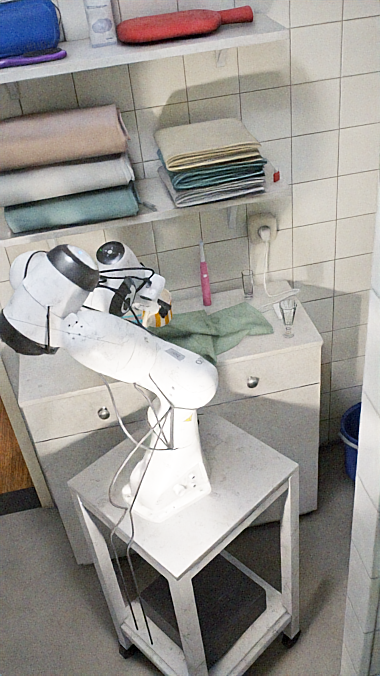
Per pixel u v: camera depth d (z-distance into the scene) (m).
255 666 2.035
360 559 0.953
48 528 2.542
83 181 1.602
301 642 2.082
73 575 2.362
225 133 1.722
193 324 2.018
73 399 1.871
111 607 1.917
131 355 1.196
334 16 1.746
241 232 2.075
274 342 1.941
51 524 2.556
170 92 1.777
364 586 0.959
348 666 1.158
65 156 1.559
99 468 1.630
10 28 1.499
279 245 2.131
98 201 1.654
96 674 2.062
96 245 1.999
